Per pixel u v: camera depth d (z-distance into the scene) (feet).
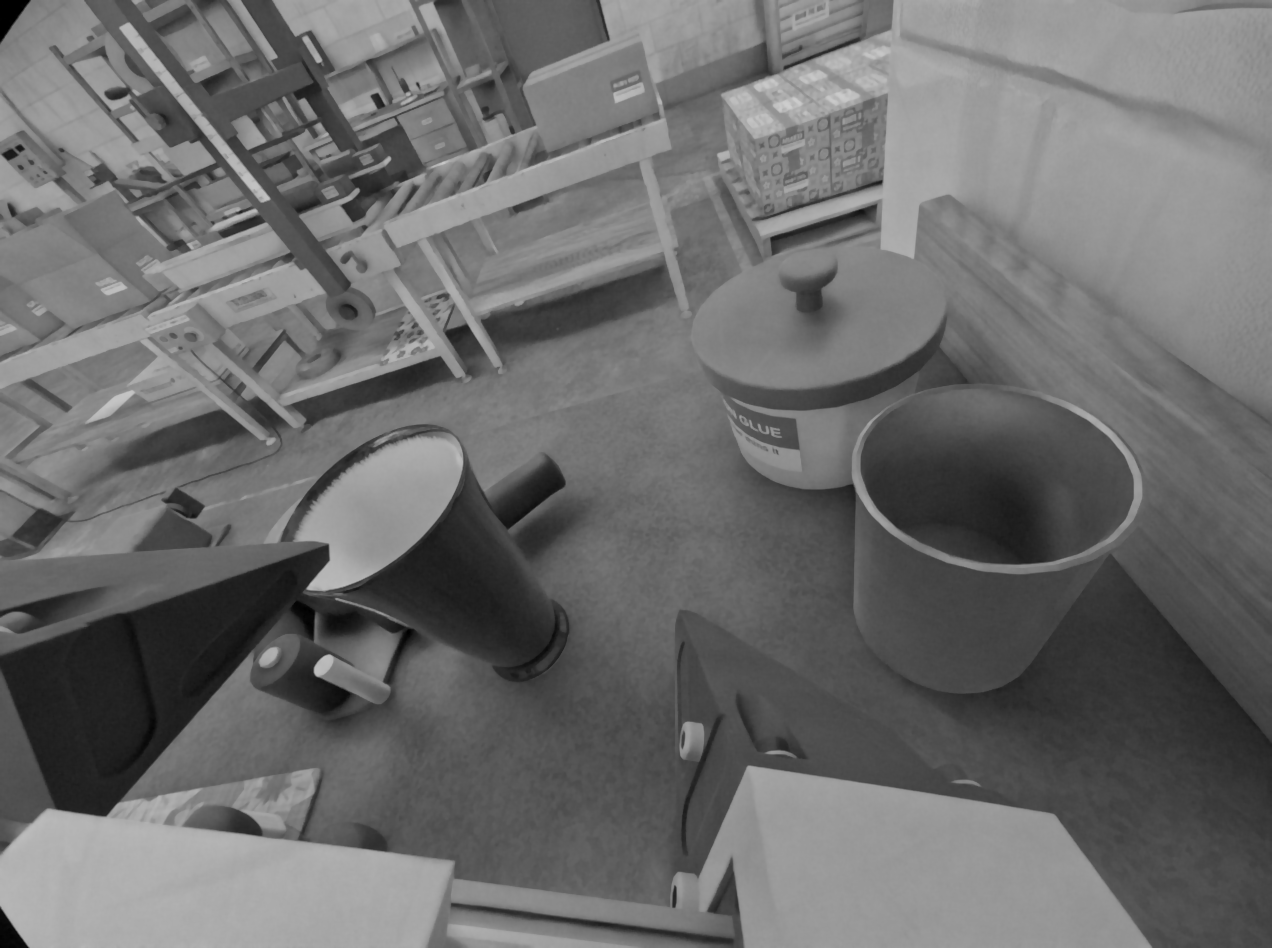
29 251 6.251
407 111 12.733
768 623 0.926
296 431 8.126
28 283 6.594
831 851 0.180
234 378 7.865
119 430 7.848
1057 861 0.197
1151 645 0.741
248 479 7.553
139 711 0.253
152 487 8.288
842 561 0.964
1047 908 0.179
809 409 0.854
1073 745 0.692
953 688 0.750
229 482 7.661
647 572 1.073
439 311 7.936
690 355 6.369
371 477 0.806
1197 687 0.696
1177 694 0.697
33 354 6.687
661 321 7.094
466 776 0.898
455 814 0.860
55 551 7.786
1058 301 0.837
